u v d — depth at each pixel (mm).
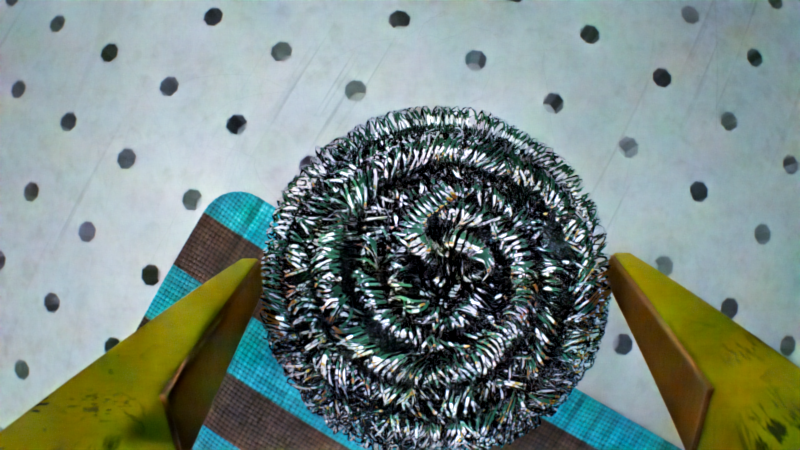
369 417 121
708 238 171
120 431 78
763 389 80
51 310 176
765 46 175
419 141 132
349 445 167
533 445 166
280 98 177
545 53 176
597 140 174
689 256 171
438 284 138
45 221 176
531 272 123
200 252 172
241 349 170
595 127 174
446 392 125
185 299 121
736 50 175
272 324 130
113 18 181
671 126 174
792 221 171
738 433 74
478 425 122
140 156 177
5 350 173
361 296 125
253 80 178
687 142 173
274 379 169
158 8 180
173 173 176
